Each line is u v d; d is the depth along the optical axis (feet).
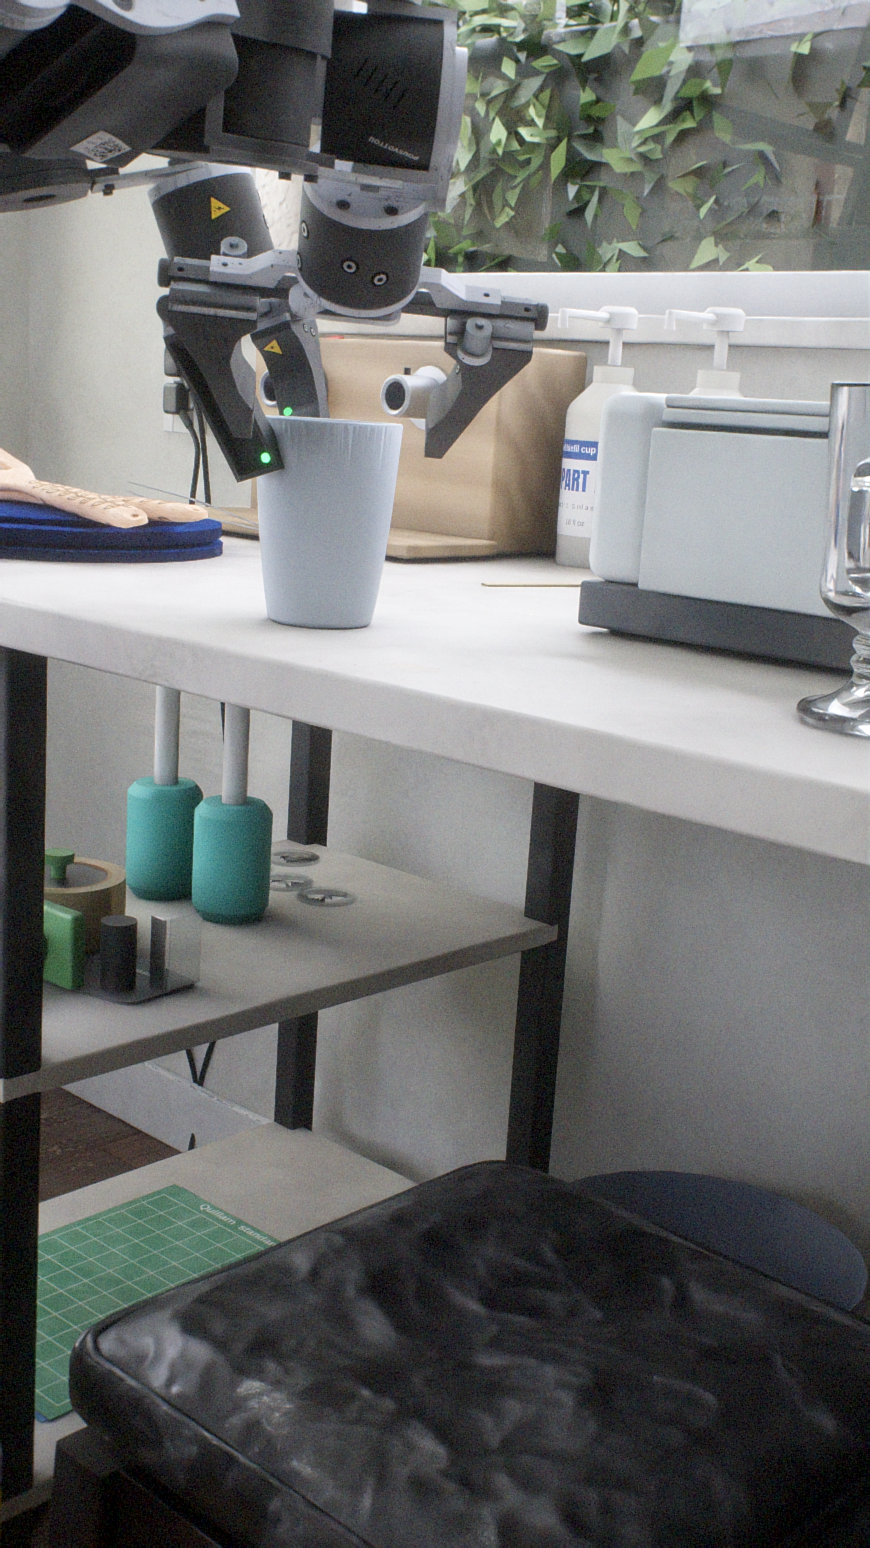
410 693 2.453
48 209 6.456
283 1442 2.297
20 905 3.473
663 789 2.163
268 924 4.640
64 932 3.997
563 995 5.141
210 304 2.560
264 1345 2.497
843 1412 2.438
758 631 2.920
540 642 3.019
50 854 4.325
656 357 4.649
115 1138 6.595
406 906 4.885
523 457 4.562
